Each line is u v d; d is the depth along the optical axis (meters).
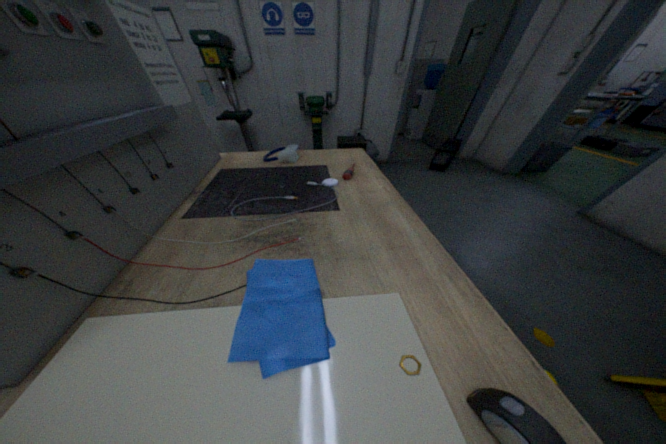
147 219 0.519
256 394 0.266
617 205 1.710
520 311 1.170
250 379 0.279
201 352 0.306
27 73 0.318
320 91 2.298
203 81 1.746
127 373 0.285
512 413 0.210
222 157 1.011
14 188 0.292
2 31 0.296
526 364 0.293
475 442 0.232
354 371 0.286
